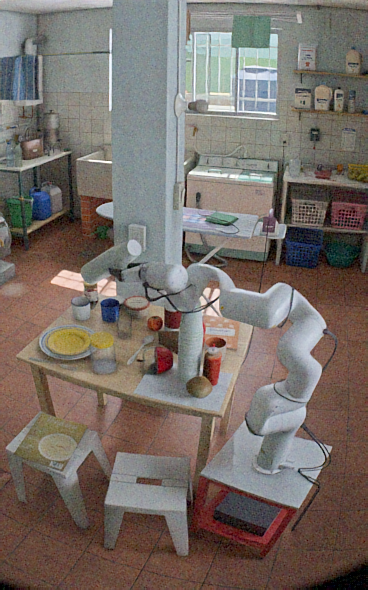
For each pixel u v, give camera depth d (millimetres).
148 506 992
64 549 1025
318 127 3879
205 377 1262
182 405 1198
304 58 3674
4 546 971
